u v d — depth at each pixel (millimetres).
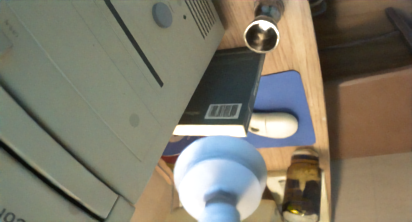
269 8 285
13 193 101
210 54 303
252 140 539
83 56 145
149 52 202
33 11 115
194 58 268
